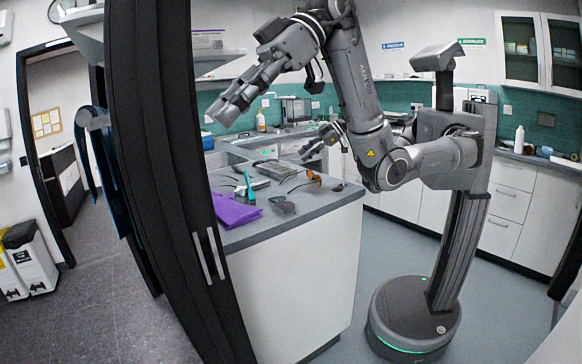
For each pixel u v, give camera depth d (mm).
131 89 310
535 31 940
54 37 1211
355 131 413
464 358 854
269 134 2267
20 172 1284
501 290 1204
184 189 399
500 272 1366
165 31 313
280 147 2158
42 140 2955
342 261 944
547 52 922
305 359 1026
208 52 551
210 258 482
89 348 966
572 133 1051
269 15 2361
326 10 291
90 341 1021
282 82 2680
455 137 535
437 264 1018
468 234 809
